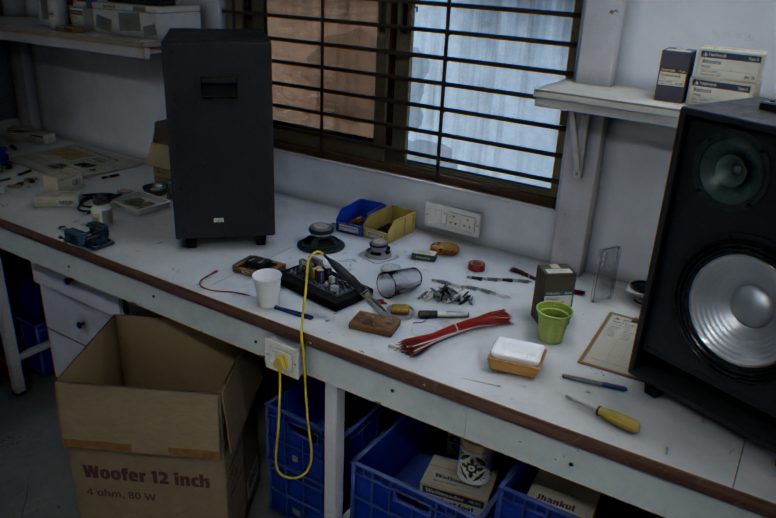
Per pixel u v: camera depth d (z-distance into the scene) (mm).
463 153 4559
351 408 2515
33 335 2951
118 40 2544
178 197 2142
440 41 4397
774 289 1302
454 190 2378
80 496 2049
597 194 2115
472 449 1960
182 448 1927
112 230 2365
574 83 1972
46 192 2579
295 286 1973
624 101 1739
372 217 2417
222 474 1982
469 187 2370
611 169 2068
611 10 1871
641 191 2041
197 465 1975
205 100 2044
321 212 2617
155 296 2085
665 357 1505
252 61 2033
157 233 2356
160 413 1898
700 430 1457
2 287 2682
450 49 4378
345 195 2636
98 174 2938
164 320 2253
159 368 2326
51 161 3088
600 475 1448
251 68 2040
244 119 2093
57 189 2673
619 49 1937
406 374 1632
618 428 1454
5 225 2417
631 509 1948
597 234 2154
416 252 2237
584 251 2145
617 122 2016
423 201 2458
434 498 1815
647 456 1372
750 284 1357
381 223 2473
